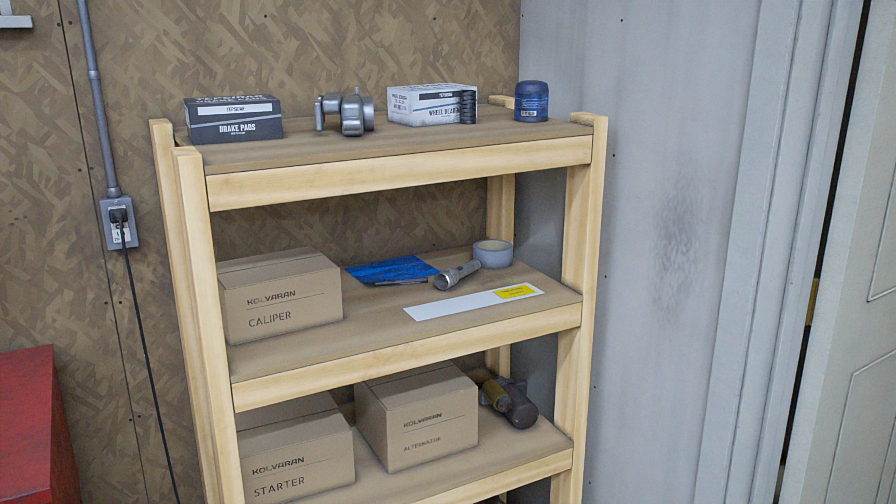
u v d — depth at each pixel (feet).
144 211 5.097
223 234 5.415
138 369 5.416
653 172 4.924
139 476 5.676
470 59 5.957
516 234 6.681
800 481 4.896
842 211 4.294
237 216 5.424
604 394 5.846
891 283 4.812
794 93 3.895
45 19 4.477
